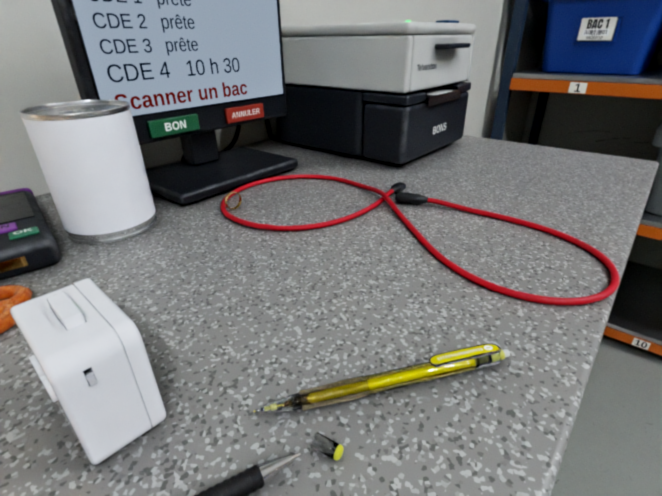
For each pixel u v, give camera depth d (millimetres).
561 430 179
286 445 174
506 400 194
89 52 355
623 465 1107
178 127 438
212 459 169
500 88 1425
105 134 316
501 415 186
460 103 604
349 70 519
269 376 210
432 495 154
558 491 1046
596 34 1237
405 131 504
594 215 390
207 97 457
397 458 168
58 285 290
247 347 230
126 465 167
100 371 150
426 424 183
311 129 601
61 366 140
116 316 160
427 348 227
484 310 258
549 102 1875
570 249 329
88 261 321
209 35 437
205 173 474
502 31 1395
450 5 1065
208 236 359
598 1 1205
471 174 509
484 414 187
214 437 178
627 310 1565
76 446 175
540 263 310
